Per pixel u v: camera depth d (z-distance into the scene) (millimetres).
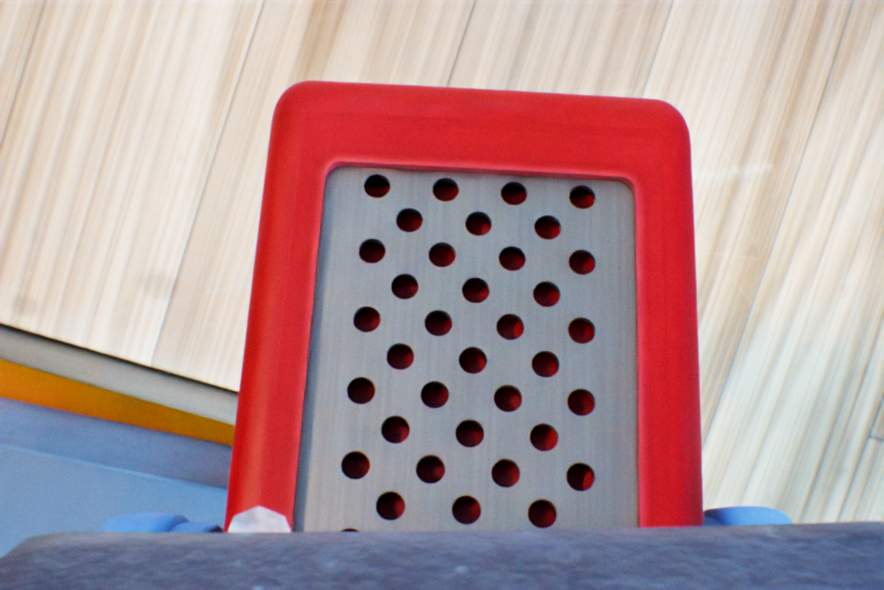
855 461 204
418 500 91
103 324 176
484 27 180
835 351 200
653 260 98
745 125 191
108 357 177
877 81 194
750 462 200
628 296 98
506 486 93
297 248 98
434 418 93
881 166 197
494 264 99
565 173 101
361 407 94
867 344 201
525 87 183
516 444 93
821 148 194
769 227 194
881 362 202
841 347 200
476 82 181
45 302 174
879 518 207
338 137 102
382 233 99
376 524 90
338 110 103
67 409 716
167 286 177
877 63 194
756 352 197
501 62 182
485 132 102
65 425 681
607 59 185
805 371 200
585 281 98
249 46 174
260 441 91
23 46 168
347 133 102
